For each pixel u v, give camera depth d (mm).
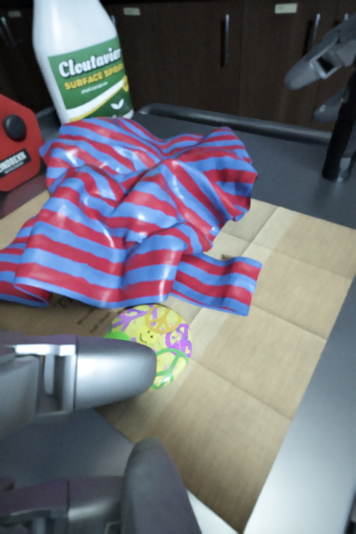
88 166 217
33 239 181
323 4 1039
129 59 1645
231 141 299
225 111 1518
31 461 150
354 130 240
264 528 125
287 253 222
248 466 136
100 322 198
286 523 125
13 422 84
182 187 222
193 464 139
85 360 101
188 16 1321
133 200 194
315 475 135
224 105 1500
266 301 196
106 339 114
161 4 1354
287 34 1156
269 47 1219
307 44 1140
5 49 2216
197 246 207
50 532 106
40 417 97
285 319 185
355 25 242
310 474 136
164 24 1406
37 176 348
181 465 139
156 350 172
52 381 109
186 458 141
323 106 320
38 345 97
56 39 318
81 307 207
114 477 119
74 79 346
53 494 106
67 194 194
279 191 281
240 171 216
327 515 126
